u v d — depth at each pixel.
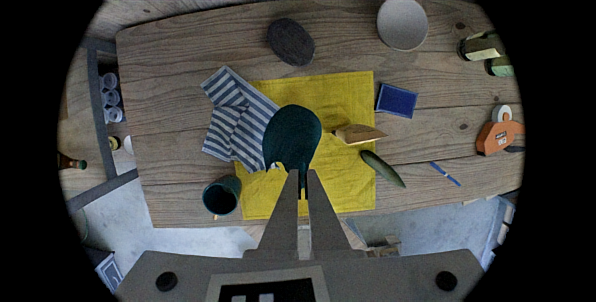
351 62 0.503
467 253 0.054
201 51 0.499
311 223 0.099
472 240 1.580
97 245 1.620
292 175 0.149
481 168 0.555
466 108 0.521
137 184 1.489
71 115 0.490
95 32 0.470
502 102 0.516
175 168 0.558
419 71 0.505
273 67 0.507
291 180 0.141
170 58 0.502
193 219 0.588
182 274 0.054
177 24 0.486
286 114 0.348
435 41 0.489
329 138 0.539
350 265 0.057
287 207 0.112
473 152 0.545
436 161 0.551
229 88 0.505
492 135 0.501
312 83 0.512
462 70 0.502
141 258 0.059
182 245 1.588
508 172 0.558
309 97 0.519
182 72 0.510
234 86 0.503
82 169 0.496
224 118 0.511
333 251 0.079
